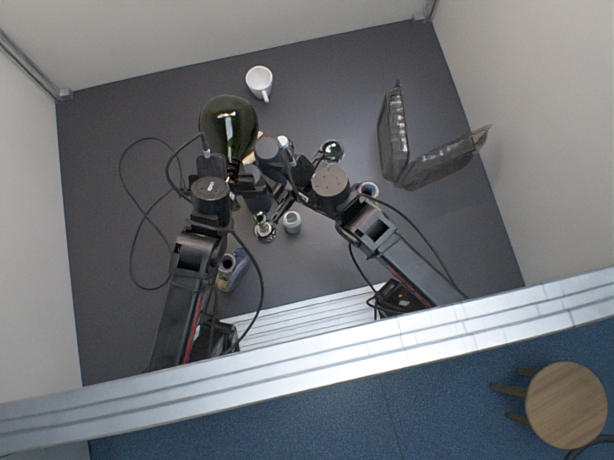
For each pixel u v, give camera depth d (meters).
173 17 1.186
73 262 1.246
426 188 1.267
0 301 0.912
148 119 1.347
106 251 1.251
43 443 0.249
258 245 1.241
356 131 1.317
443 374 1.980
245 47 1.367
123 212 1.277
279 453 1.922
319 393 1.976
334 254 1.228
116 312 1.208
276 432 1.943
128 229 1.265
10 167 1.057
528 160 1.045
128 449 1.943
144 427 0.250
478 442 1.906
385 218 0.753
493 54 1.087
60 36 1.151
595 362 1.968
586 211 0.876
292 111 1.339
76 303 1.218
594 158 0.817
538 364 1.976
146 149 1.323
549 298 0.260
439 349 0.255
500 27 1.026
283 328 1.151
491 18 1.054
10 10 1.026
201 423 1.961
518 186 1.116
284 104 1.346
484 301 0.261
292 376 0.254
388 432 1.929
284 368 0.262
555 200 0.974
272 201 1.272
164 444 1.944
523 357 1.986
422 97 1.337
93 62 1.280
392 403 1.957
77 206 1.286
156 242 1.253
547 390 1.515
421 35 1.389
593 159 0.820
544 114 0.942
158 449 1.940
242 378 0.261
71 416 0.258
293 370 0.261
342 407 1.959
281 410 1.964
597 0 0.709
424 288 0.730
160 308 1.207
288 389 0.252
